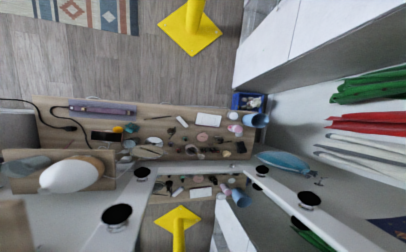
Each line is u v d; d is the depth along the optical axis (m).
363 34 0.512
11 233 0.196
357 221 0.434
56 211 0.399
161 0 1.292
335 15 0.543
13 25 1.135
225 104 1.658
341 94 0.877
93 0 1.194
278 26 0.856
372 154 0.704
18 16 1.129
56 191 0.367
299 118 1.303
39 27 1.169
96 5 1.206
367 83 0.726
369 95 0.718
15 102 1.257
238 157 1.005
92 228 0.348
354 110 0.904
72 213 0.395
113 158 0.499
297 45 0.711
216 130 0.920
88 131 0.769
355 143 0.832
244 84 1.322
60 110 0.719
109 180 0.512
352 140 0.809
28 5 1.122
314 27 0.625
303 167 0.758
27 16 1.138
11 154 0.431
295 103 1.355
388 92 0.659
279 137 1.540
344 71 0.865
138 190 0.482
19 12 1.121
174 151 0.897
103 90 1.372
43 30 1.179
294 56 0.726
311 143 1.176
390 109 0.752
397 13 0.410
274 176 0.754
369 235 0.380
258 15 1.403
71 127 0.714
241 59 1.339
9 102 1.248
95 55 1.292
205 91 1.574
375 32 0.497
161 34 1.357
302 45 0.682
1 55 1.164
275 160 0.844
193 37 1.408
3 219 0.190
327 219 0.392
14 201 0.196
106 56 1.311
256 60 1.079
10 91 1.231
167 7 1.314
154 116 0.820
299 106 1.310
